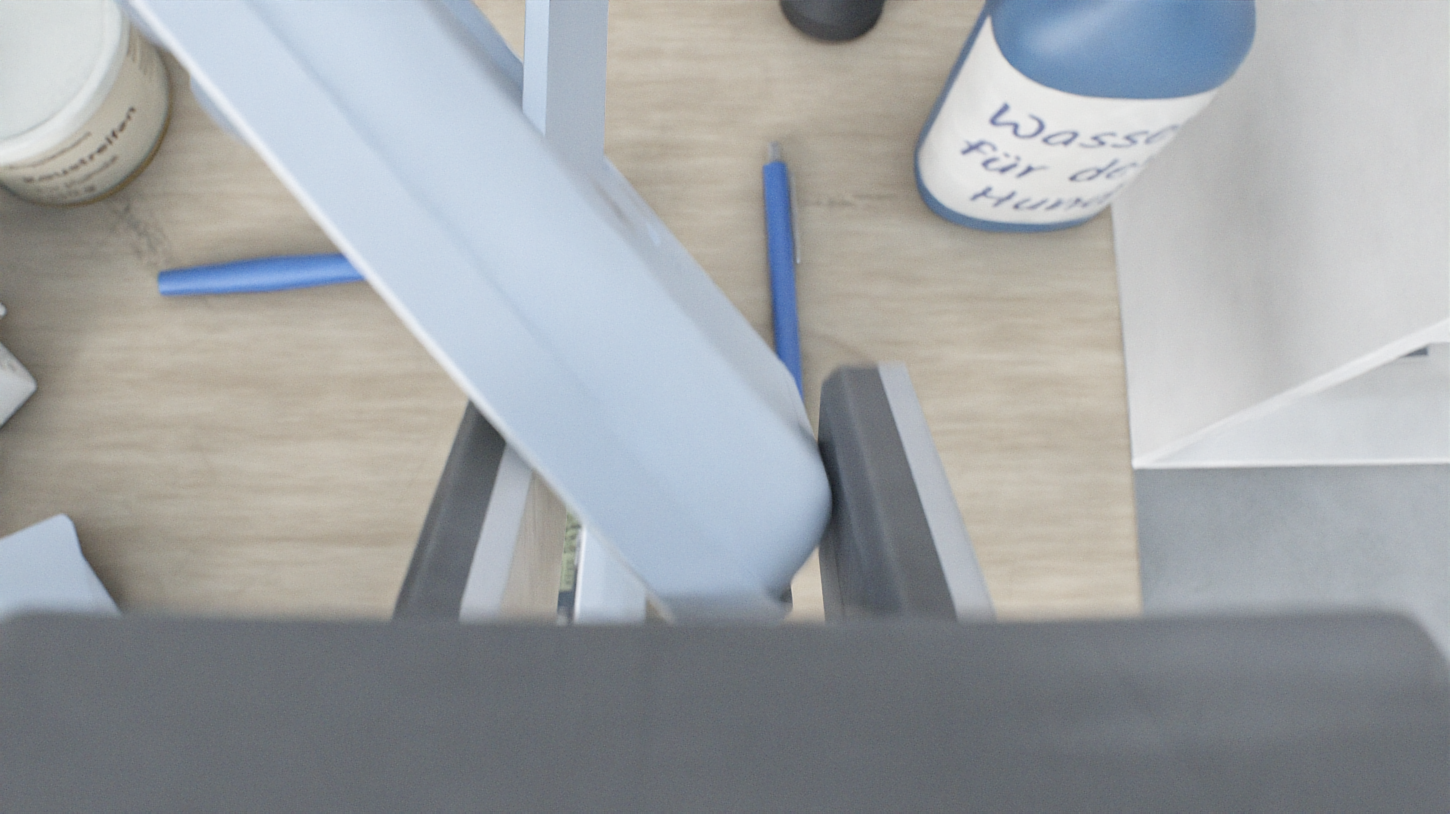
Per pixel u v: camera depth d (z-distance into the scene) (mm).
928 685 73
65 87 461
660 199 538
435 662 75
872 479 116
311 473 510
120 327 519
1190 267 763
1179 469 1199
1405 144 527
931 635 77
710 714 71
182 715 70
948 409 525
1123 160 460
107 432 510
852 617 78
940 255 538
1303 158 619
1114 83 396
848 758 69
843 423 128
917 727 71
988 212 515
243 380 516
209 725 70
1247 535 1189
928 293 535
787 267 524
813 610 506
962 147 473
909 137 548
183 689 72
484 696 72
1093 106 412
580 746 69
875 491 114
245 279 512
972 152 471
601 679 74
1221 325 720
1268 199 659
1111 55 385
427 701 72
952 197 513
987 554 513
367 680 73
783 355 517
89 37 466
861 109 550
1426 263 514
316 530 505
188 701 71
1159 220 811
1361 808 65
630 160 541
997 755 69
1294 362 633
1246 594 1178
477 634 77
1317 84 602
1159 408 814
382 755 68
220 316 521
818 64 554
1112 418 527
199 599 498
